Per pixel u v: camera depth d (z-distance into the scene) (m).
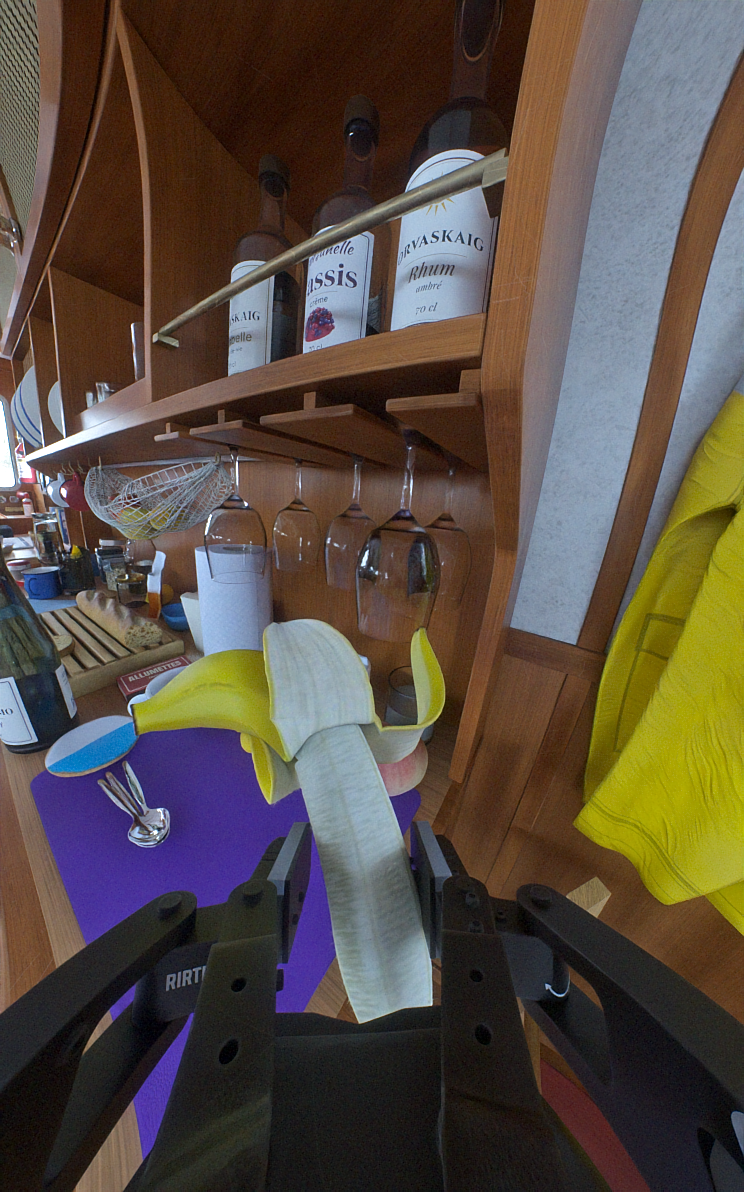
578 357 0.294
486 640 0.296
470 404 0.135
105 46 0.214
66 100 0.241
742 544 0.206
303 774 0.104
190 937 0.055
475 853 0.517
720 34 0.197
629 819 0.283
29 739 0.296
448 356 0.131
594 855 0.400
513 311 0.113
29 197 0.368
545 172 0.095
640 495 0.291
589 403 0.300
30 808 0.248
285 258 0.174
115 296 0.500
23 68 0.278
